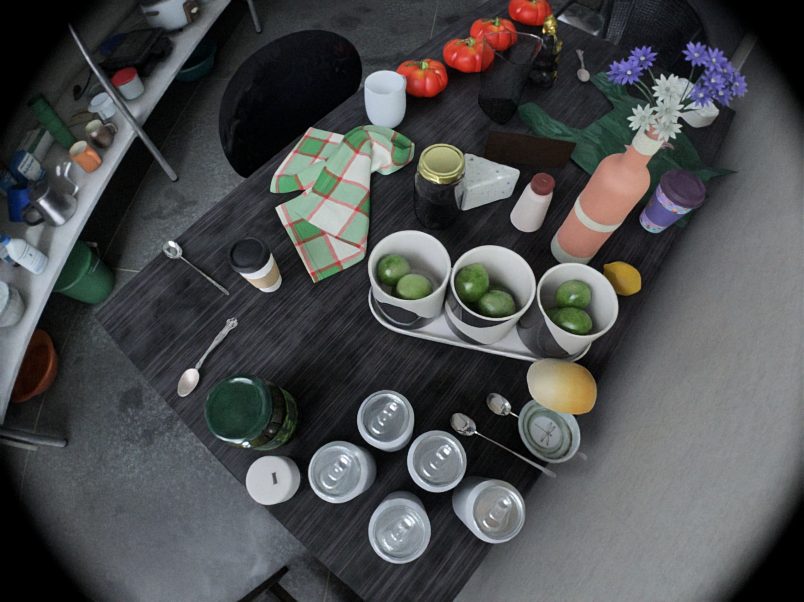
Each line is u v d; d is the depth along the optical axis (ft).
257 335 2.064
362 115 2.739
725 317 1.490
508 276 1.966
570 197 2.442
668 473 1.174
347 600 3.450
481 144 2.623
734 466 0.904
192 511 3.752
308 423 1.881
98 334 4.533
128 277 4.860
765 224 1.613
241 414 1.448
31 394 3.902
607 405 2.150
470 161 2.268
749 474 0.830
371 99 2.414
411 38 6.901
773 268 1.327
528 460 1.797
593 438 2.005
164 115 6.124
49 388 4.238
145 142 4.742
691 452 1.133
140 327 2.080
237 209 2.403
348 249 2.264
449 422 1.884
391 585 1.596
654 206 2.177
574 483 1.822
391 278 1.826
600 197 1.706
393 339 2.056
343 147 2.429
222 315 2.111
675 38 3.891
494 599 1.651
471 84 2.884
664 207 2.107
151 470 3.905
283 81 2.660
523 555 1.742
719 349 1.380
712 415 1.156
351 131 2.459
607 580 1.059
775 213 1.564
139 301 2.145
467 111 2.757
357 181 2.396
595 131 2.649
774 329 1.105
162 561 3.536
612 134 2.673
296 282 2.193
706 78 1.162
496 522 1.269
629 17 4.063
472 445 1.841
